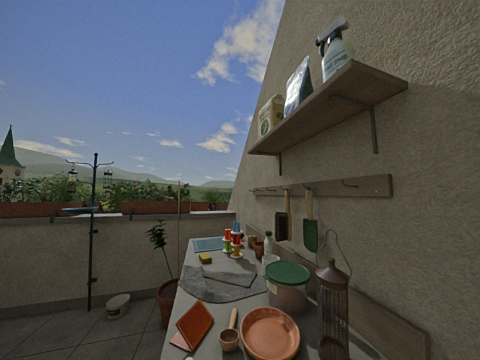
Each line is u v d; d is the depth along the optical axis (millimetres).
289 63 803
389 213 360
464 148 249
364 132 423
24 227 1398
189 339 352
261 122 841
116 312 1372
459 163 255
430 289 285
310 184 620
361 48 426
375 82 308
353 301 402
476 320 231
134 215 1679
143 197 1875
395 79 309
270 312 446
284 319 421
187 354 336
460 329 246
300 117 467
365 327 367
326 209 557
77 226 1530
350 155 466
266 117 787
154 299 1662
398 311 333
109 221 1622
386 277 361
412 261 314
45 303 1399
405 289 323
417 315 301
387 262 360
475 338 231
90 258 1493
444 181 272
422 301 295
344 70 284
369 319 359
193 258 879
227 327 411
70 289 1470
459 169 255
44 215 1465
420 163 306
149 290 1682
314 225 574
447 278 264
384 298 362
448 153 268
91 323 1310
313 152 629
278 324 411
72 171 1443
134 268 1659
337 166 513
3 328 1215
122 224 1657
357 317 389
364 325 370
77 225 1531
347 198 474
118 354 1054
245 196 1598
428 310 286
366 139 417
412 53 315
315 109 419
